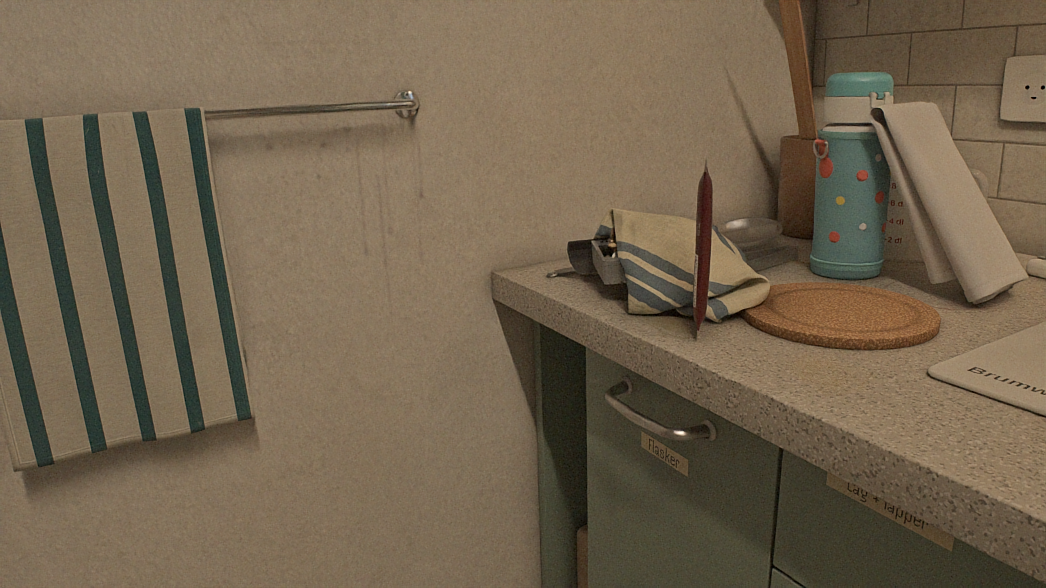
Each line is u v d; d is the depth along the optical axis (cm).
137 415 71.7
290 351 82.4
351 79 78.8
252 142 75.1
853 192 79.6
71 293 66.6
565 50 91.3
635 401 75.7
